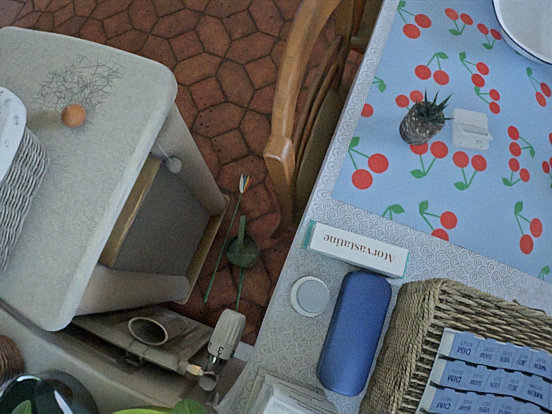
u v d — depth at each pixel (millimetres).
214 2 1533
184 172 805
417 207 556
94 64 540
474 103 596
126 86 532
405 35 622
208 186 990
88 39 1496
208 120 1416
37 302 464
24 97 530
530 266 537
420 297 441
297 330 517
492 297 405
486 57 617
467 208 557
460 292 411
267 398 392
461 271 537
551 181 568
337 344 477
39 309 462
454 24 631
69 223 488
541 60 552
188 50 1481
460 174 568
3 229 436
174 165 698
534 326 400
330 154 573
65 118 493
